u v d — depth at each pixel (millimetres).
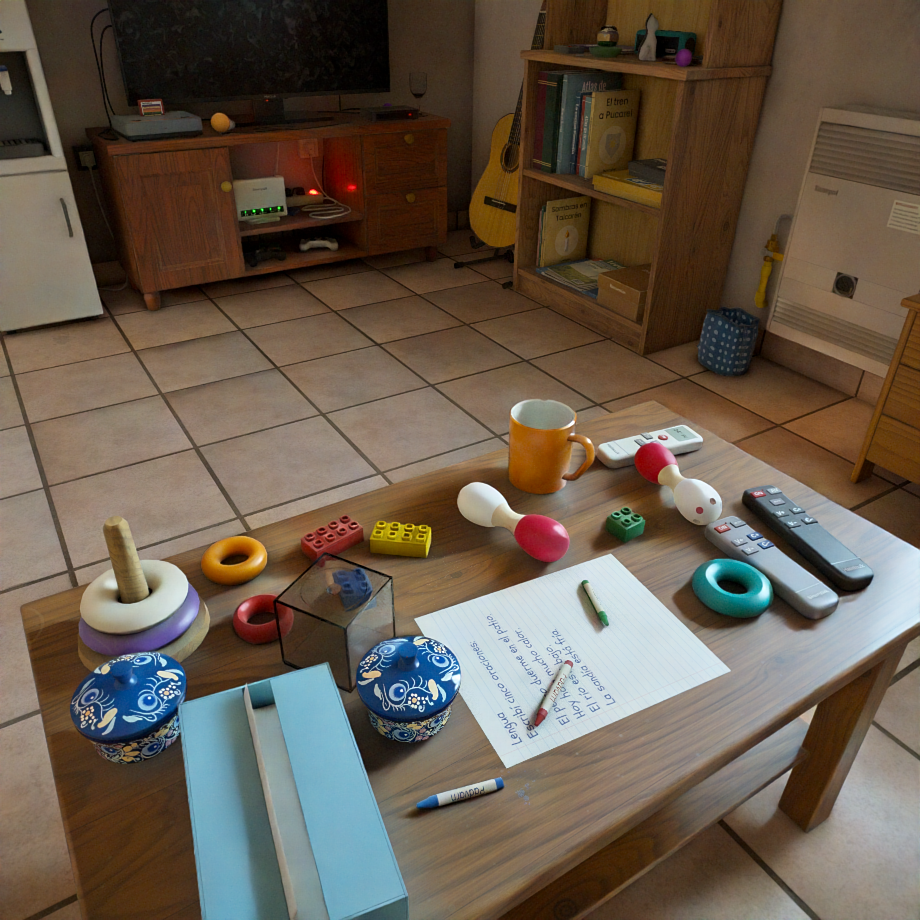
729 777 955
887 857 1010
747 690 685
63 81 2492
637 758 623
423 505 920
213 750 553
